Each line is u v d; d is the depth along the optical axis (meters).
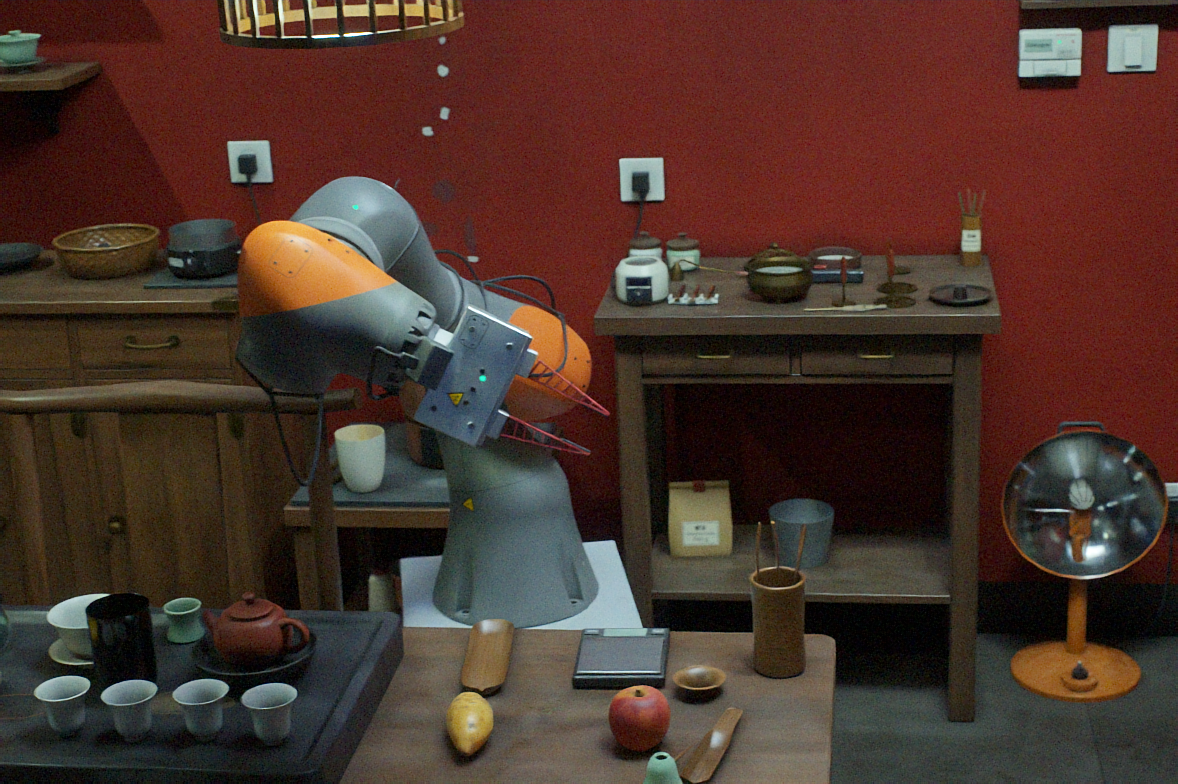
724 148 3.698
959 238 3.691
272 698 2.108
